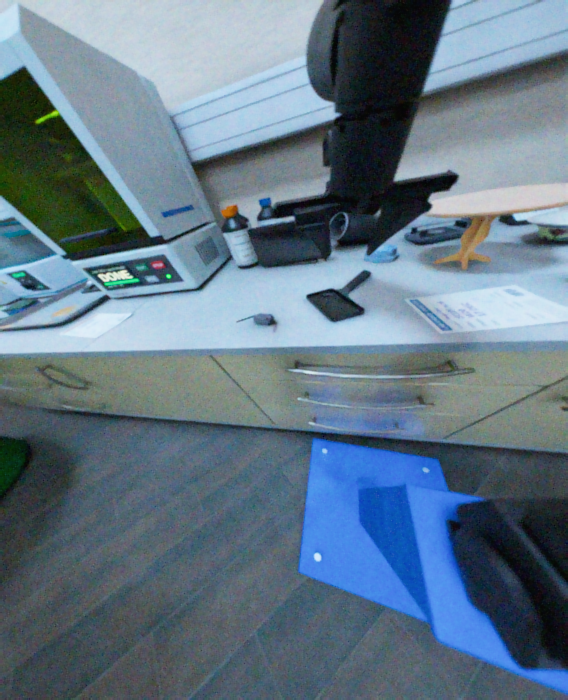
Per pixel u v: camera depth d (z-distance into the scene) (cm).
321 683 44.7
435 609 14.4
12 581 68.2
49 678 51.8
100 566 67.0
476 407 41.9
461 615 14.0
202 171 60.4
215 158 57.4
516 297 27.6
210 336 34.7
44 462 102.2
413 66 11.7
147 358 42.7
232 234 52.2
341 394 45.3
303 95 42.9
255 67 43.9
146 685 48.5
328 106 43.8
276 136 48.6
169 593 59.4
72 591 63.6
